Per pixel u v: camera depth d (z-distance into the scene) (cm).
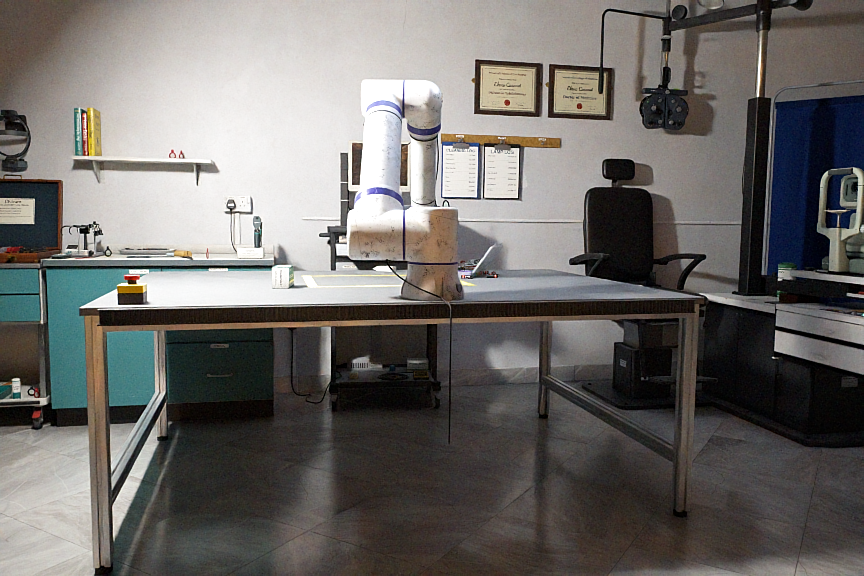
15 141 367.4
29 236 363.0
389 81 252.6
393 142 238.4
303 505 249.9
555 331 443.9
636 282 453.0
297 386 410.4
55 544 218.1
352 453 305.6
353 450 309.6
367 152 235.9
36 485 265.4
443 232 216.6
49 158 371.7
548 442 324.0
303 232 404.1
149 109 380.1
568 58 429.0
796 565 210.6
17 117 366.0
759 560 213.2
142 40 376.2
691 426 240.9
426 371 391.3
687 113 435.1
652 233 436.0
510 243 432.0
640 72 440.1
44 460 292.4
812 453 312.8
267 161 396.1
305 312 203.0
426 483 271.9
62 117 371.2
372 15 401.2
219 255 373.5
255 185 395.9
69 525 231.6
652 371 395.4
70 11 367.4
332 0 395.6
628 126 441.7
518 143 425.9
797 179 433.4
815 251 427.7
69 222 376.7
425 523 236.3
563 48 427.7
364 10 399.9
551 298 227.2
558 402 395.1
